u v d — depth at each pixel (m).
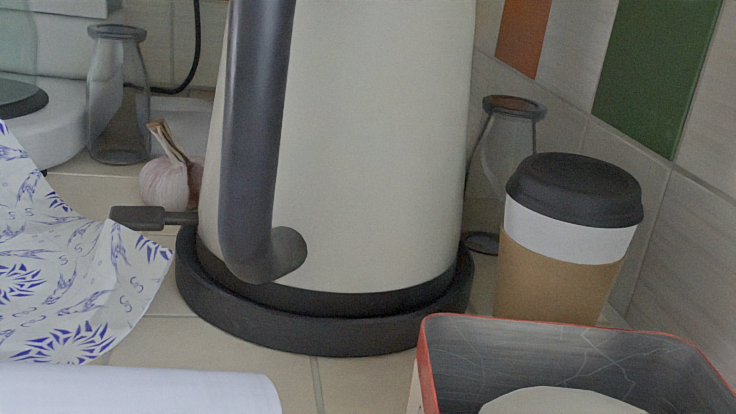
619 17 0.430
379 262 0.343
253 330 0.345
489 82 0.649
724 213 0.331
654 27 0.393
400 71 0.316
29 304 0.356
